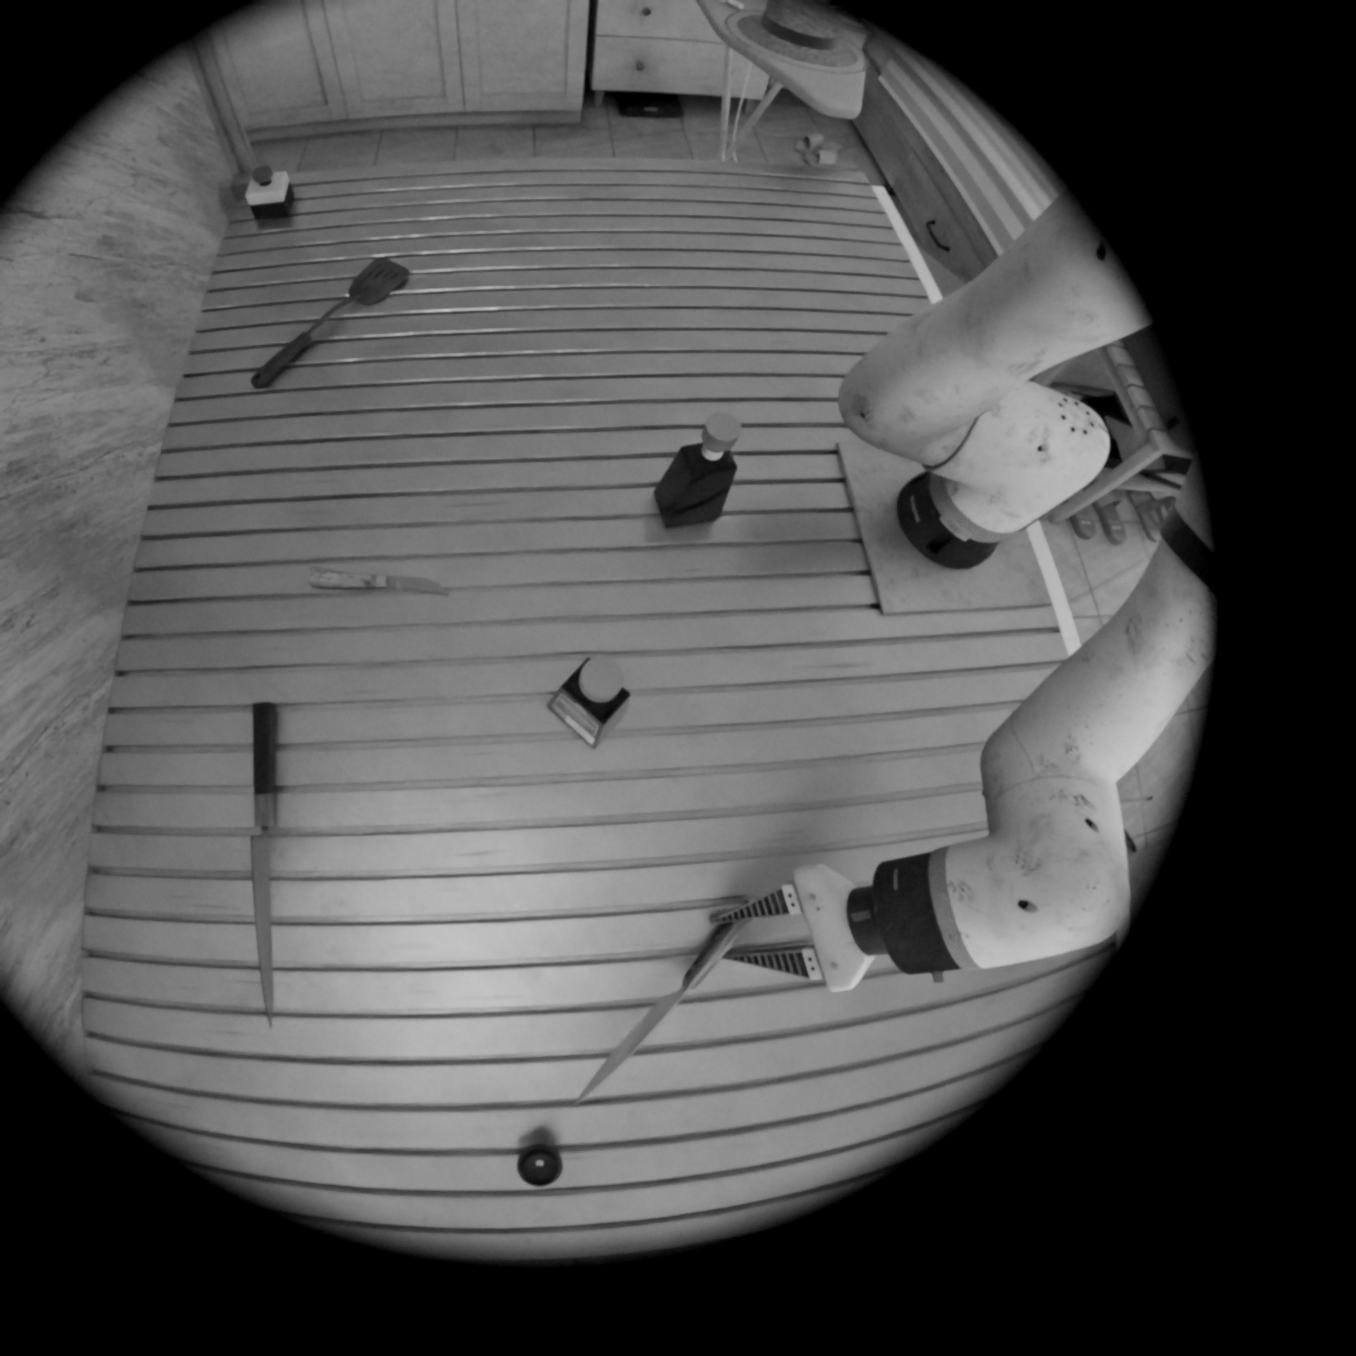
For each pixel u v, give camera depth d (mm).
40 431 591
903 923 435
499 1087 563
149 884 626
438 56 2035
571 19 1908
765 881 639
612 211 1030
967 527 702
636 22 2023
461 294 947
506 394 873
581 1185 525
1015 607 755
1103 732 397
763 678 723
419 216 1021
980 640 743
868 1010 588
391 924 621
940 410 514
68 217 599
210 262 967
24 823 541
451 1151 546
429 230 1006
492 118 2330
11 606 550
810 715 707
